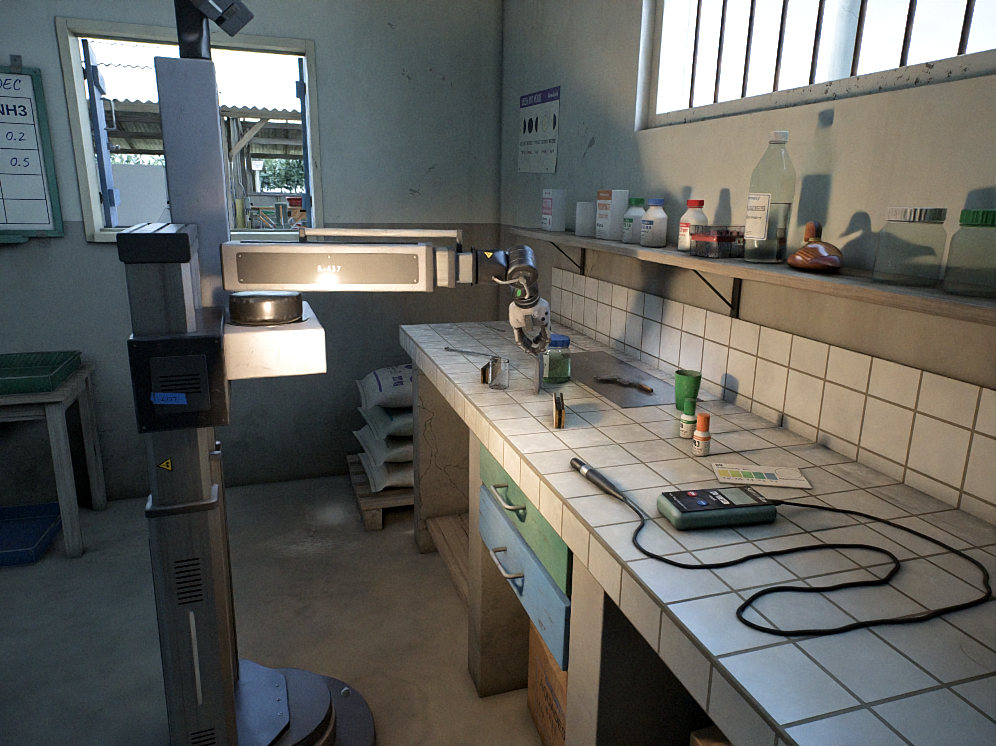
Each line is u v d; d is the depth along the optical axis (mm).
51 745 1693
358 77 2881
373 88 2910
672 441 1365
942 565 928
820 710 664
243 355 1289
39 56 2535
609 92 2121
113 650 2029
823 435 1354
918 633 784
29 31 2510
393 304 3154
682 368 1809
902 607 832
